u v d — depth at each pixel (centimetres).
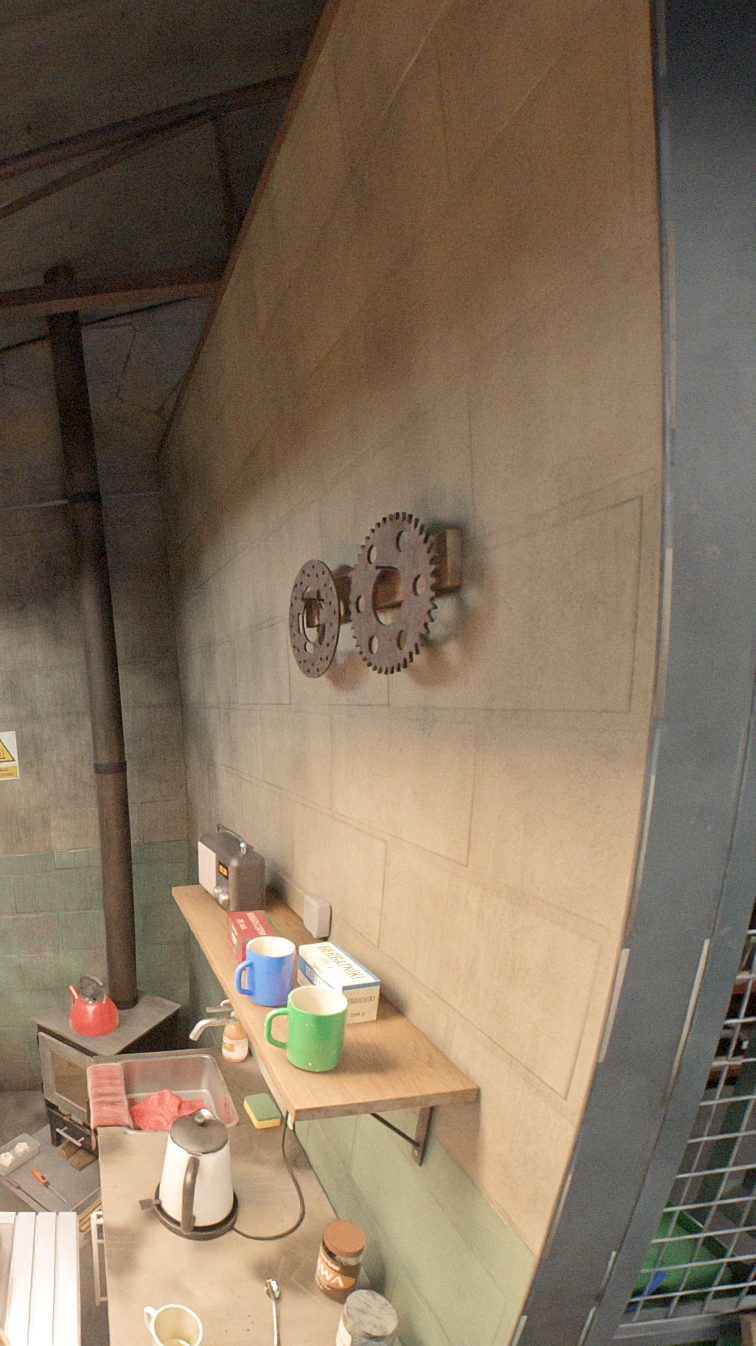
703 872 39.1
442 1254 66.4
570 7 30.5
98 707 203.5
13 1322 103.5
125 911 218.6
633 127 29.3
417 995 74.9
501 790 55.8
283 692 120.2
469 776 61.2
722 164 27.6
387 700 78.2
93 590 193.9
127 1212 110.2
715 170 27.8
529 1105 52.3
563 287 37.7
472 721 59.8
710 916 39.7
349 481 78.8
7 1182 223.1
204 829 213.3
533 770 50.8
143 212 150.2
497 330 45.4
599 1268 48.9
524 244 40.1
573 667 44.4
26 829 254.5
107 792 209.5
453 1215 64.8
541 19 32.8
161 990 264.4
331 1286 82.9
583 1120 45.3
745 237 28.5
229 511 138.2
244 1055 155.2
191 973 255.6
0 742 247.0
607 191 32.1
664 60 26.6
